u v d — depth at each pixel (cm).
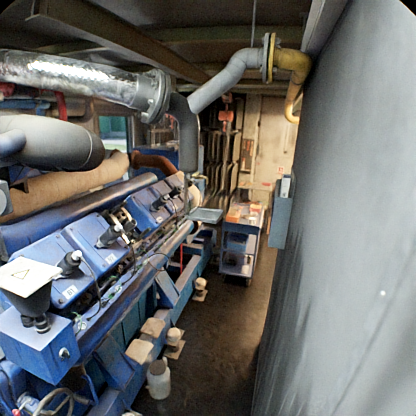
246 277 312.1
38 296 56.8
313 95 102.4
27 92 187.3
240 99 432.6
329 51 71.1
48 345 61.0
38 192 130.1
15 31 130.8
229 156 458.3
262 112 533.7
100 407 136.1
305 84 145.4
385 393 18.8
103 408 135.8
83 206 124.4
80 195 213.1
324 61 79.7
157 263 149.1
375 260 27.1
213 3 110.8
